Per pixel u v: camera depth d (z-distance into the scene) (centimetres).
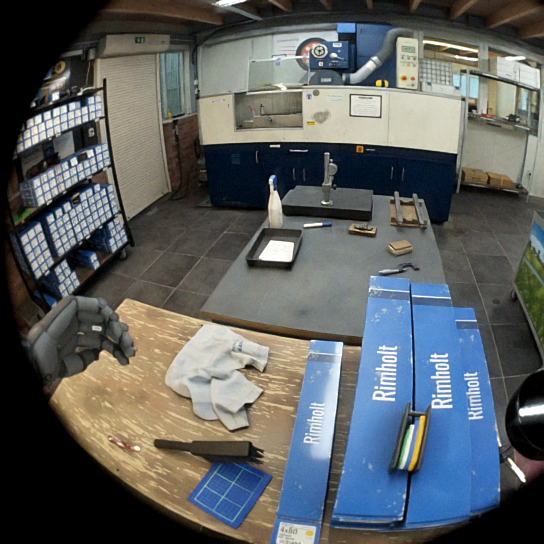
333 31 371.1
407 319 52.0
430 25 334.0
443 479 24.4
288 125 308.3
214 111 297.4
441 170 290.6
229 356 77.4
